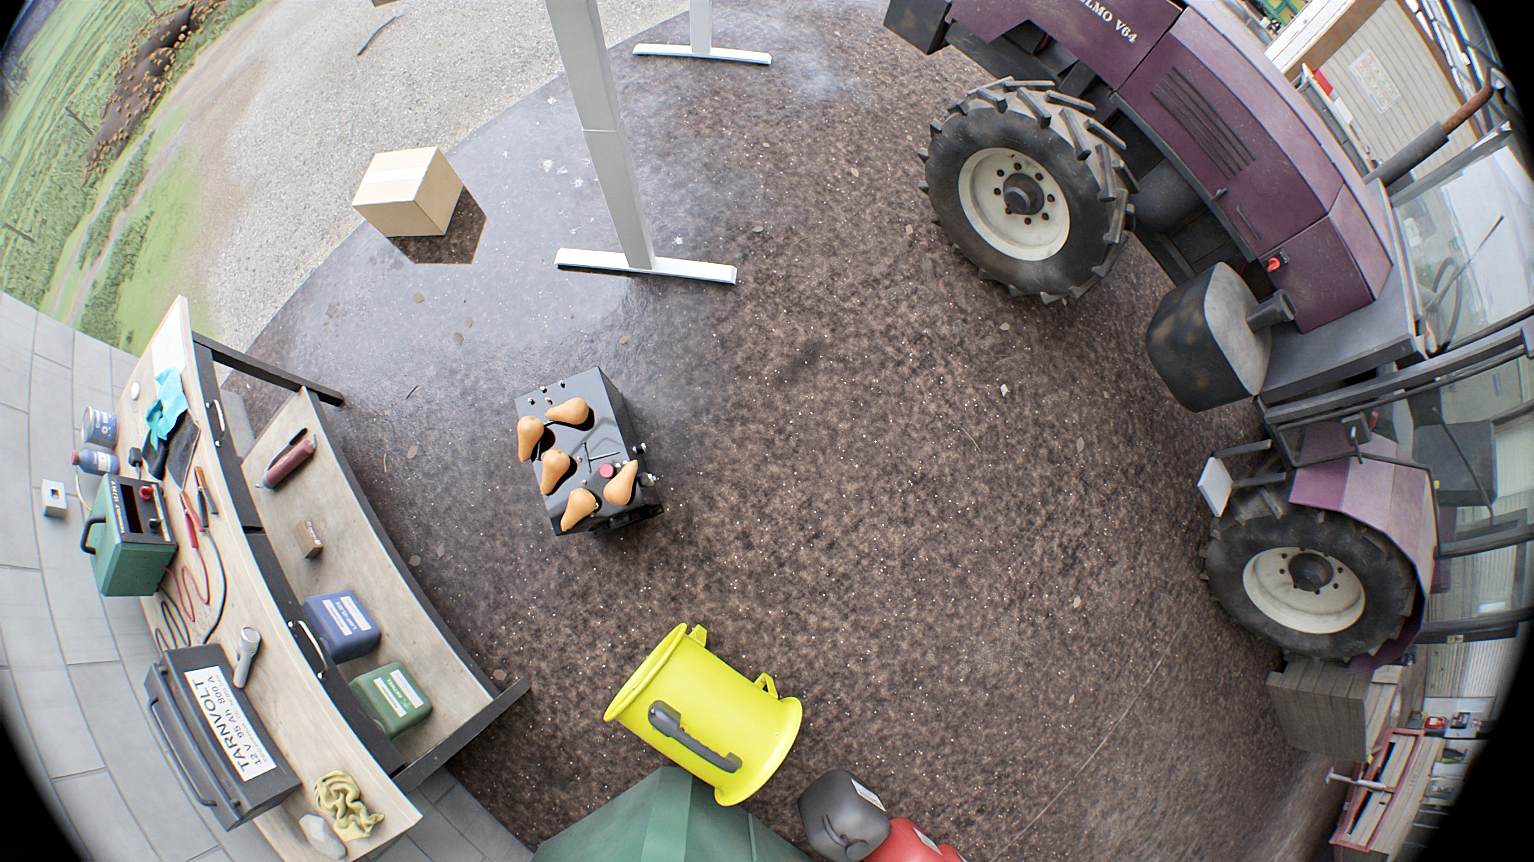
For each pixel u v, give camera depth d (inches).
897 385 64.59
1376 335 21.36
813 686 54.24
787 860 40.83
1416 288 16.93
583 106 35.56
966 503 61.11
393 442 58.22
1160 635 56.82
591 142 40.09
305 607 35.33
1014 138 46.39
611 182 46.15
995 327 67.85
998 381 65.73
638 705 39.25
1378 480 24.07
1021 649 56.23
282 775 17.02
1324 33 54.61
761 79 77.55
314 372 59.62
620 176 45.08
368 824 17.76
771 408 62.80
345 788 18.51
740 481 60.29
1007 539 60.13
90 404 20.58
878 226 70.72
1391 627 18.79
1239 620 51.62
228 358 35.70
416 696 40.03
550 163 70.54
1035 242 58.52
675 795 41.40
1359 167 66.67
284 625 22.86
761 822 48.62
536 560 56.12
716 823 39.60
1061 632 56.94
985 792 50.26
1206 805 46.06
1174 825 45.54
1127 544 60.60
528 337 63.22
